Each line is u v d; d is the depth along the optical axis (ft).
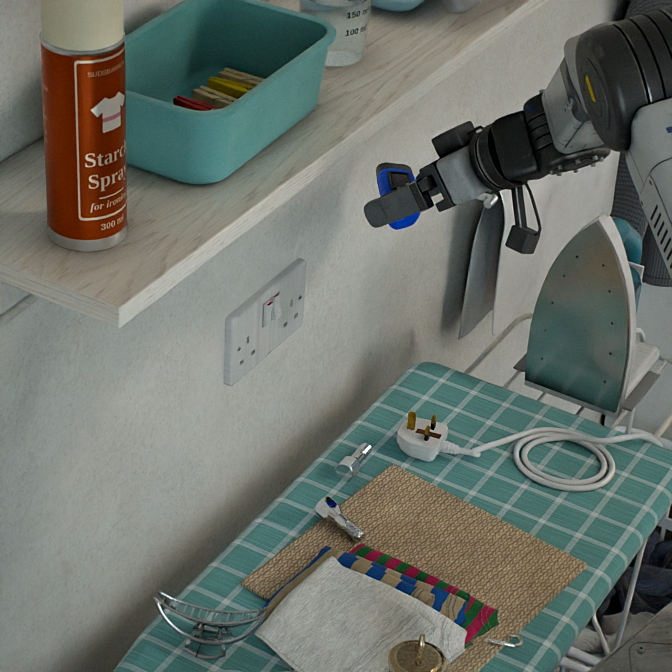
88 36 3.962
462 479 6.475
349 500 6.319
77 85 4.022
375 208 6.094
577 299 6.691
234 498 6.543
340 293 6.765
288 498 6.332
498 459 6.584
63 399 5.272
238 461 6.468
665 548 10.412
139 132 4.525
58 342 5.145
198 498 6.281
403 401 6.851
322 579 5.835
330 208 6.440
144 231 4.360
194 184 4.565
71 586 5.690
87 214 4.210
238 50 5.040
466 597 5.865
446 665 5.236
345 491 6.381
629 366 6.769
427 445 6.501
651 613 9.709
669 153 4.490
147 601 6.199
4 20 4.435
